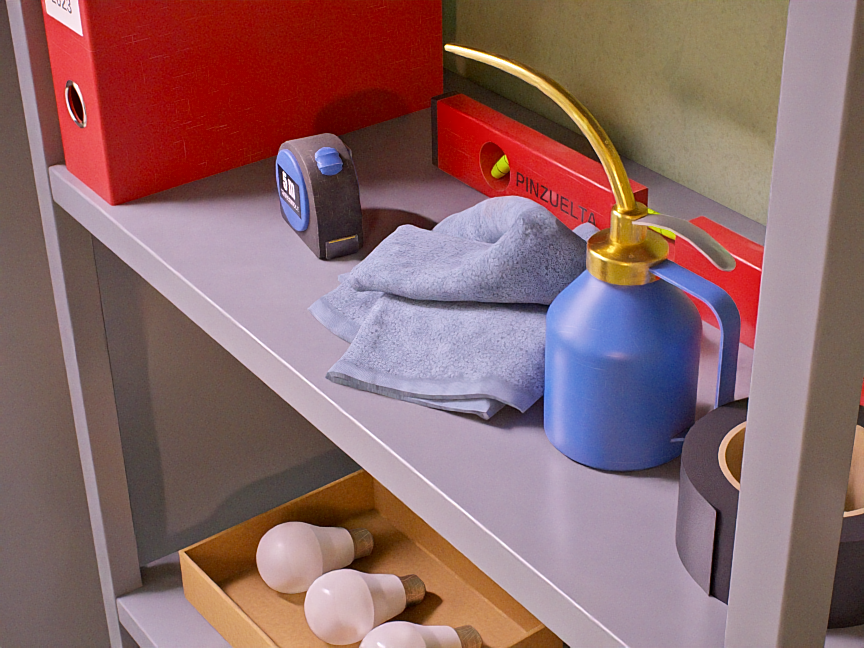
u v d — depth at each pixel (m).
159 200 1.062
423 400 0.833
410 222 1.026
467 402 0.820
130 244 1.023
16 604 1.371
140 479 1.395
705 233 0.724
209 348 1.379
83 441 1.245
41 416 1.305
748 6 0.974
